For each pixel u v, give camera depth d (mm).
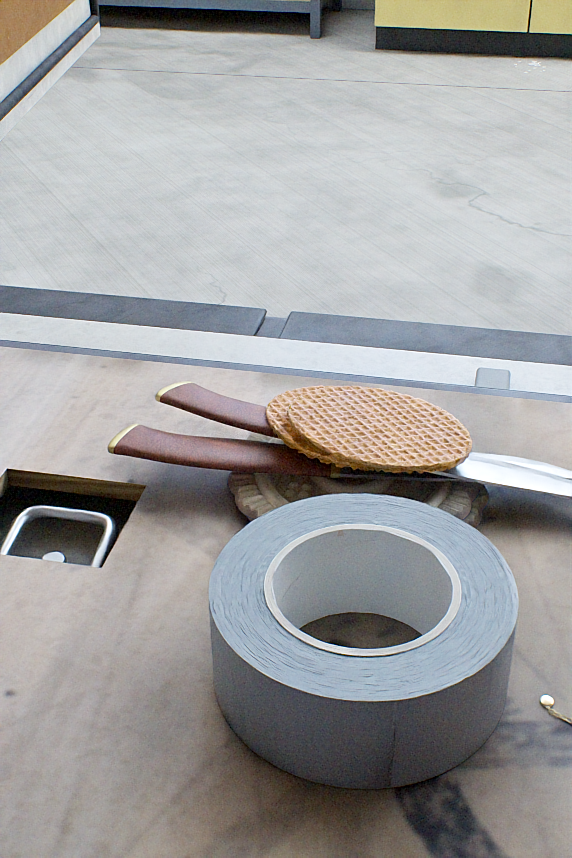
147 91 3410
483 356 853
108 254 2372
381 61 3680
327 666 419
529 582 534
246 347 819
